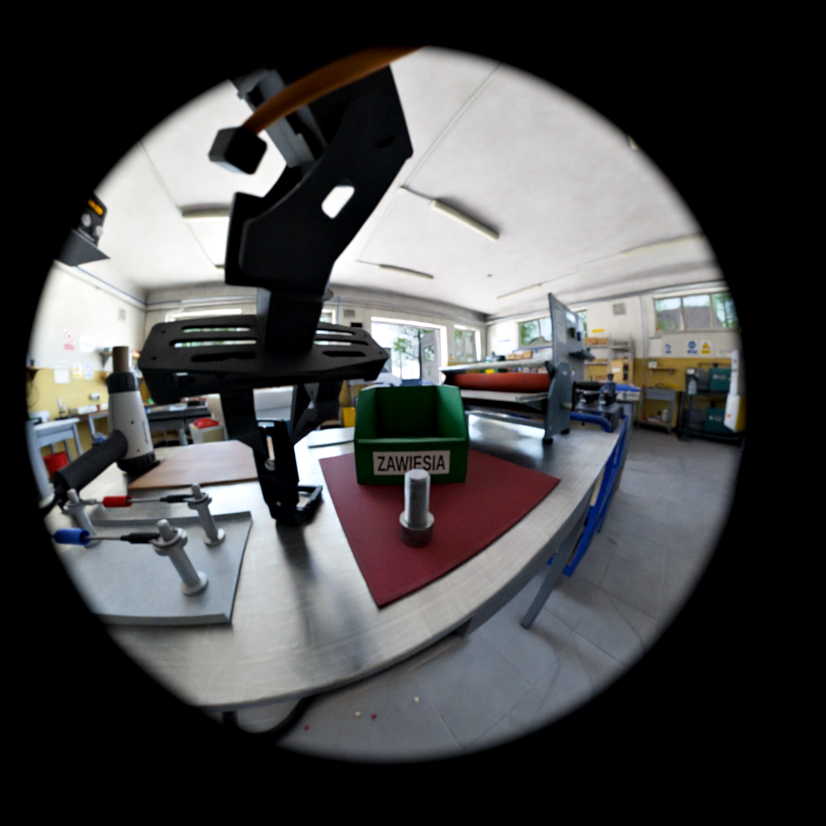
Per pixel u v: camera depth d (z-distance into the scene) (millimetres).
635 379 2667
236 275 57
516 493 205
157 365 56
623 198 911
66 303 821
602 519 734
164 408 1265
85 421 1263
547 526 146
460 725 195
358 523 179
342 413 4125
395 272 3440
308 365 100
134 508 142
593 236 1674
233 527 156
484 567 119
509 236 2208
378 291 4484
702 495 596
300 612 88
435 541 150
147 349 57
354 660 62
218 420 966
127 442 211
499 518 168
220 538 133
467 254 2843
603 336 3191
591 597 473
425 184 1505
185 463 287
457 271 3462
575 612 444
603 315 3093
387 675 378
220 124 548
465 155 1093
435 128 861
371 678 367
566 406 365
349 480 269
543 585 444
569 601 503
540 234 2002
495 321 5818
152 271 1903
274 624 77
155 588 69
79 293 979
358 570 127
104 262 1189
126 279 1740
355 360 123
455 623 81
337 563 133
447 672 371
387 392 466
